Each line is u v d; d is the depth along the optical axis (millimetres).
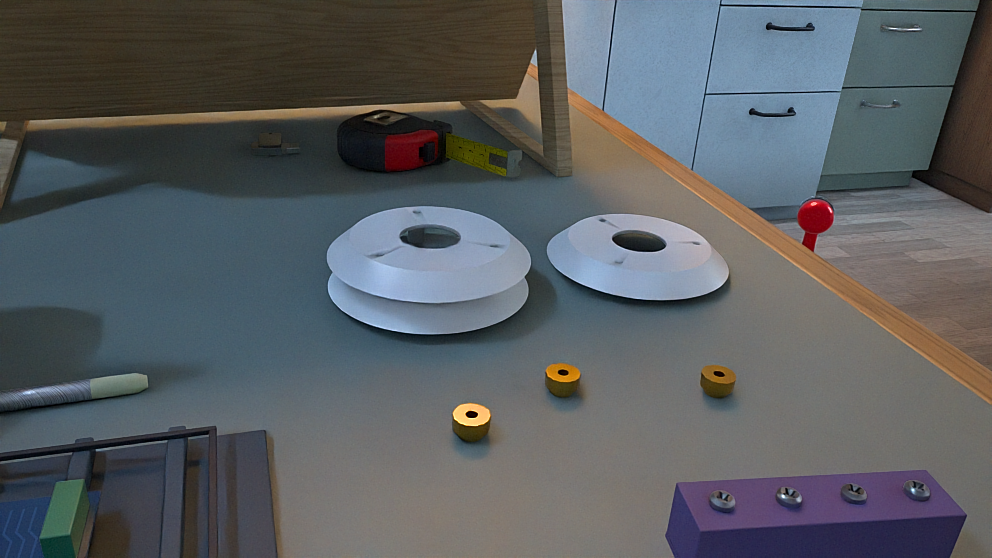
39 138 596
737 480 266
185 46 588
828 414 342
